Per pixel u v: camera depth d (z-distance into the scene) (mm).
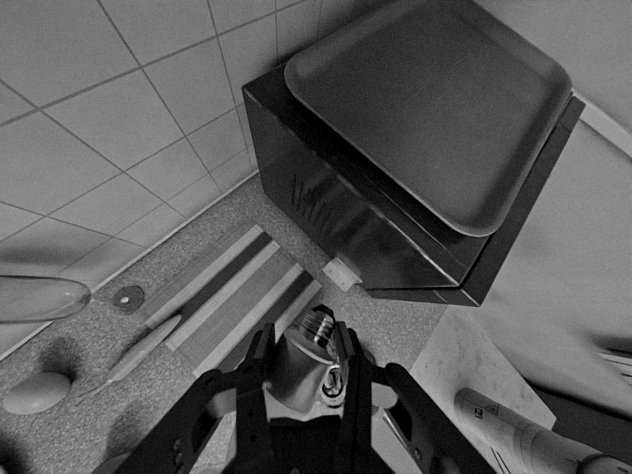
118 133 239
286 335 138
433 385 521
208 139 342
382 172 237
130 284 408
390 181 235
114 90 209
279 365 126
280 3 270
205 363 388
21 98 169
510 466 496
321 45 253
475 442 498
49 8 150
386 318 474
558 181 538
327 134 240
